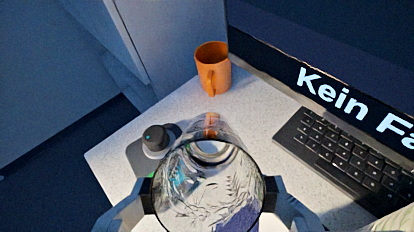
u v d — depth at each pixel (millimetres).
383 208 346
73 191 1257
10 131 1252
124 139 495
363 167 387
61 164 1370
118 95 1595
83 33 1198
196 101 537
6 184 1331
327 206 370
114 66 1214
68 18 1144
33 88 1211
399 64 170
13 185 1321
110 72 1408
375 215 350
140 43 567
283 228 227
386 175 378
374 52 178
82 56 1290
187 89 564
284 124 459
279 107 499
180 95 554
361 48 184
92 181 1280
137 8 514
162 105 542
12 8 984
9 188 1313
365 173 382
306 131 440
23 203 1248
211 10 664
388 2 152
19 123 1261
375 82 192
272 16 233
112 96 1571
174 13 586
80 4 666
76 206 1204
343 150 409
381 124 212
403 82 175
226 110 511
